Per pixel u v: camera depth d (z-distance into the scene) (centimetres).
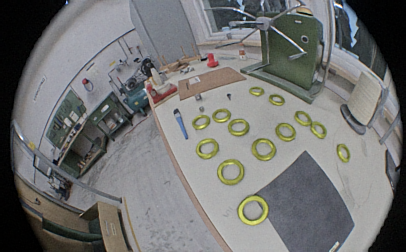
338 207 9.0
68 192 163.8
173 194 112.7
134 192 125.0
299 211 13.1
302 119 23.9
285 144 21.9
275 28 19.8
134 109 205.4
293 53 22.0
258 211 16.2
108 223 75.0
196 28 77.4
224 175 22.2
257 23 18.9
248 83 39.7
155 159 148.7
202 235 80.8
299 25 12.5
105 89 175.8
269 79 35.2
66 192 161.8
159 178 129.1
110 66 152.5
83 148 204.3
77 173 163.8
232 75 45.9
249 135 26.0
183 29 78.2
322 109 23.2
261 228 14.2
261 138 23.5
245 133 26.7
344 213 7.2
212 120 32.2
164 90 46.9
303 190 14.9
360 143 11.6
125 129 230.0
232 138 26.9
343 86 19.4
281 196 16.1
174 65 69.1
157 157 149.9
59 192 125.5
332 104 22.6
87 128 190.4
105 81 165.2
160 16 57.5
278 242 11.4
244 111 31.1
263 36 26.1
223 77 46.5
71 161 154.2
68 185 166.7
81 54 85.5
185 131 31.4
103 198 129.7
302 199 14.1
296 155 19.6
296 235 10.6
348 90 17.6
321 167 15.7
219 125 30.4
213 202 19.5
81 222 68.9
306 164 17.4
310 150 18.8
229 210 17.8
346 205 7.9
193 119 33.4
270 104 30.1
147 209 107.3
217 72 51.8
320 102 24.9
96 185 152.4
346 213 6.8
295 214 13.1
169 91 48.0
